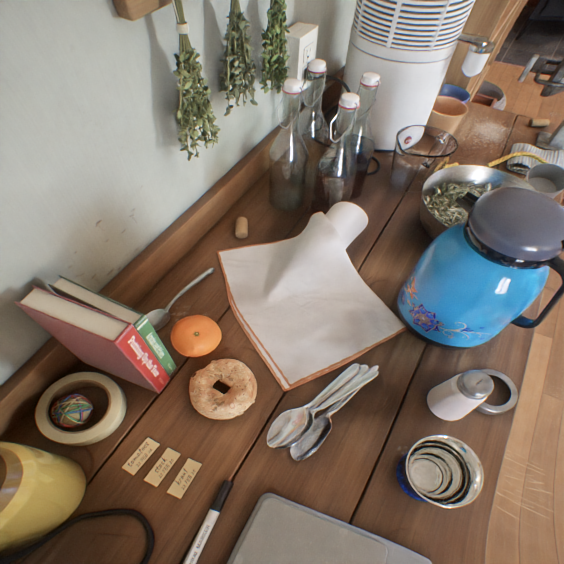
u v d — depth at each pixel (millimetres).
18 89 355
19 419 527
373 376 575
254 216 789
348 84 838
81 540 461
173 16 469
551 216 435
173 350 610
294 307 661
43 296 433
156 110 520
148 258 628
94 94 423
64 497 439
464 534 480
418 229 787
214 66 580
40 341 527
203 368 594
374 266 726
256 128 786
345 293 683
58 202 450
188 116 547
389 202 831
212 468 513
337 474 515
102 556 454
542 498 1296
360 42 748
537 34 3476
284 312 655
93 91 421
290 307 661
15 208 404
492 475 521
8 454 389
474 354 628
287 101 851
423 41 708
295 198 826
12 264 433
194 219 695
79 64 393
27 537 427
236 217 785
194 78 494
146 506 482
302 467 519
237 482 504
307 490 502
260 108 762
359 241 762
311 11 755
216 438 536
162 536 465
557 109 2791
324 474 515
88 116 430
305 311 658
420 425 558
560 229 426
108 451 519
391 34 700
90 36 391
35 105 373
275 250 729
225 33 565
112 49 417
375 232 778
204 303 662
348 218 686
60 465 444
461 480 458
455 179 778
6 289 440
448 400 519
